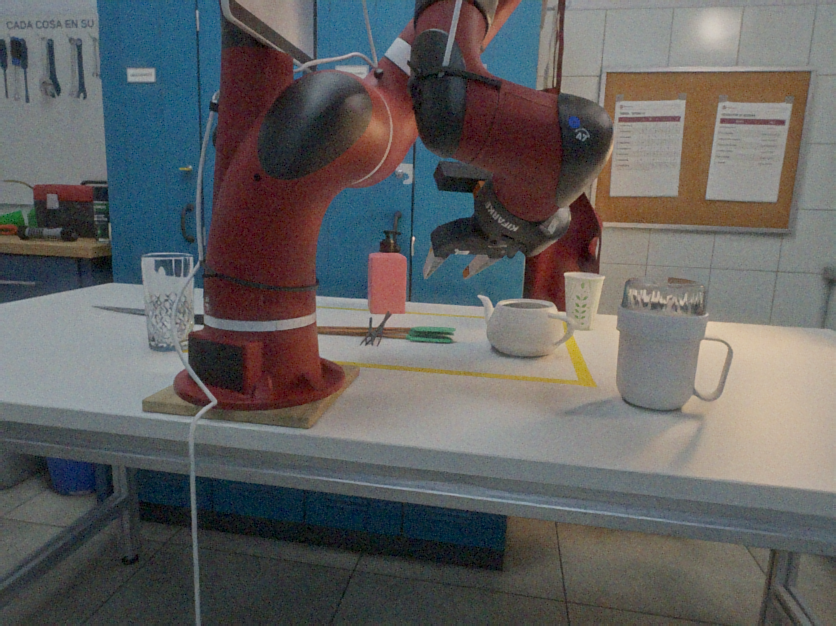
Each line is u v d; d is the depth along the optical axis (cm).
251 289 63.0
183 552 170.0
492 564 166.1
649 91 178.4
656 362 68.0
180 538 176.9
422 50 52.0
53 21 209.4
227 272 62.8
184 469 64.6
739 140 176.0
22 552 167.5
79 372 77.8
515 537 183.3
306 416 61.0
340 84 61.3
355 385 76.1
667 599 156.4
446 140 51.8
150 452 66.2
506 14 76.4
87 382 73.8
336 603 150.7
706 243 184.2
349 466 60.7
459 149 52.9
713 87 175.0
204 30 150.5
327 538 174.5
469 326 114.9
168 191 160.2
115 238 165.7
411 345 98.2
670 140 179.7
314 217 63.8
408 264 151.4
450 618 146.6
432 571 165.1
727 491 52.8
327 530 174.0
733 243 182.7
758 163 176.3
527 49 137.2
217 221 63.2
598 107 54.2
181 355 61.0
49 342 92.5
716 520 55.5
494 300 149.0
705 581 164.5
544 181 55.9
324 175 61.6
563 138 52.5
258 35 58.8
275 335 65.0
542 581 162.2
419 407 68.8
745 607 154.2
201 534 179.3
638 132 180.7
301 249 64.2
